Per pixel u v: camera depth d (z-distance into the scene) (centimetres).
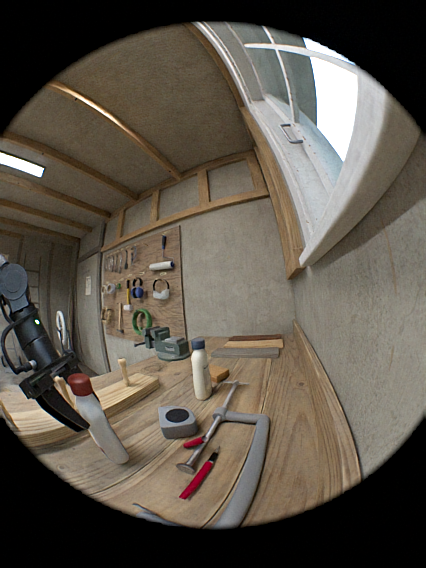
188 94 53.2
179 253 126.1
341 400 13.0
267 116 32.6
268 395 31.4
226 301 108.8
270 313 96.3
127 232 162.3
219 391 37.0
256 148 96.8
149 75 30.8
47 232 158.9
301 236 44.4
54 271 208.8
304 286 52.0
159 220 137.6
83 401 10.9
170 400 32.3
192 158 118.1
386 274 7.7
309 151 25.1
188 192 133.0
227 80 39.6
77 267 223.1
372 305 10.1
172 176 139.1
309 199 27.4
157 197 143.7
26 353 8.0
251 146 105.4
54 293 204.3
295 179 31.3
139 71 24.8
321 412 15.2
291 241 46.8
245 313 102.7
